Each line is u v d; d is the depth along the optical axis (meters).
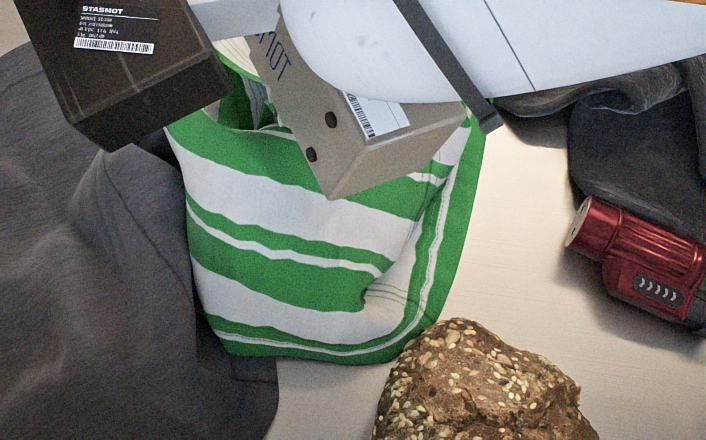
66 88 0.234
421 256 0.450
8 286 0.421
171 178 0.409
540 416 0.393
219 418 0.399
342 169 0.301
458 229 0.456
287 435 0.420
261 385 0.424
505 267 0.452
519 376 0.403
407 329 0.428
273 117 0.418
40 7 0.240
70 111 0.232
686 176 0.466
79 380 0.399
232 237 0.384
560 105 0.459
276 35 0.311
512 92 0.214
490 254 0.454
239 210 0.381
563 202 0.465
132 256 0.402
